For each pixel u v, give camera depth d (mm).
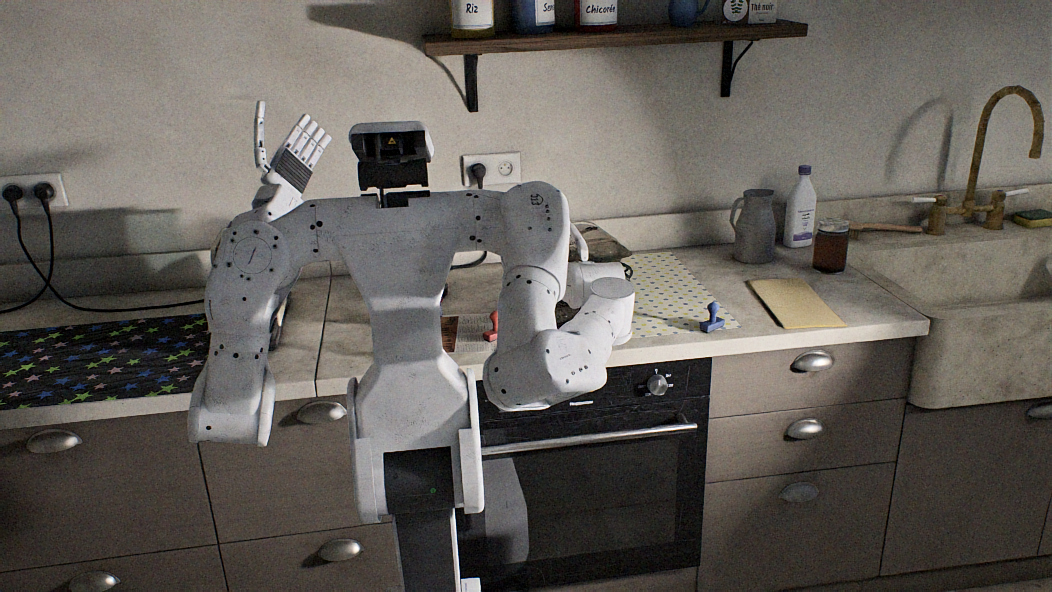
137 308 2080
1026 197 2503
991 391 1994
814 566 2173
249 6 2001
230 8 1997
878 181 2433
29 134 2033
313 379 1721
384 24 2063
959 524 2195
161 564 1867
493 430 1842
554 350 1160
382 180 1335
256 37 2029
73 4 1944
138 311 2078
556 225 1281
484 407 1816
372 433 1415
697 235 2384
